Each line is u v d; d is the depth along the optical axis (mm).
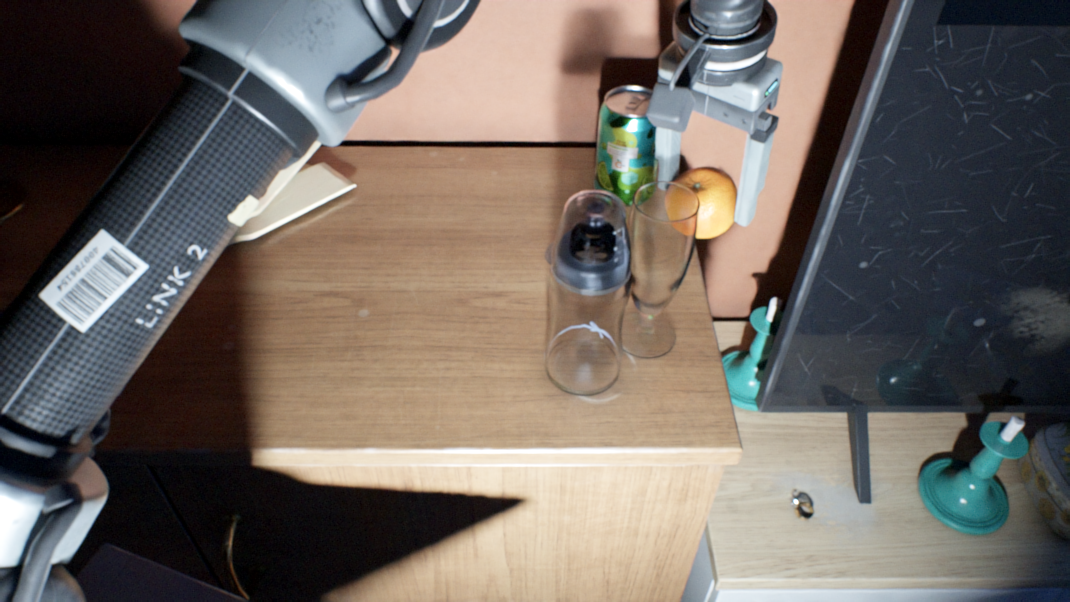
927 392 937
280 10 229
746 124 564
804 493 949
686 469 657
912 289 814
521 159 916
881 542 905
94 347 228
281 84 232
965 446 1001
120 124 927
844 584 879
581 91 903
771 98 566
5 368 220
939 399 947
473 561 768
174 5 826
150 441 630
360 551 751
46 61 869
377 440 634
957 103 660
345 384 674
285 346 704
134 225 228
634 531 730
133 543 735
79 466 243
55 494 220
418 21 248
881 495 949
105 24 840
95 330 227
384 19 246
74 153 911
